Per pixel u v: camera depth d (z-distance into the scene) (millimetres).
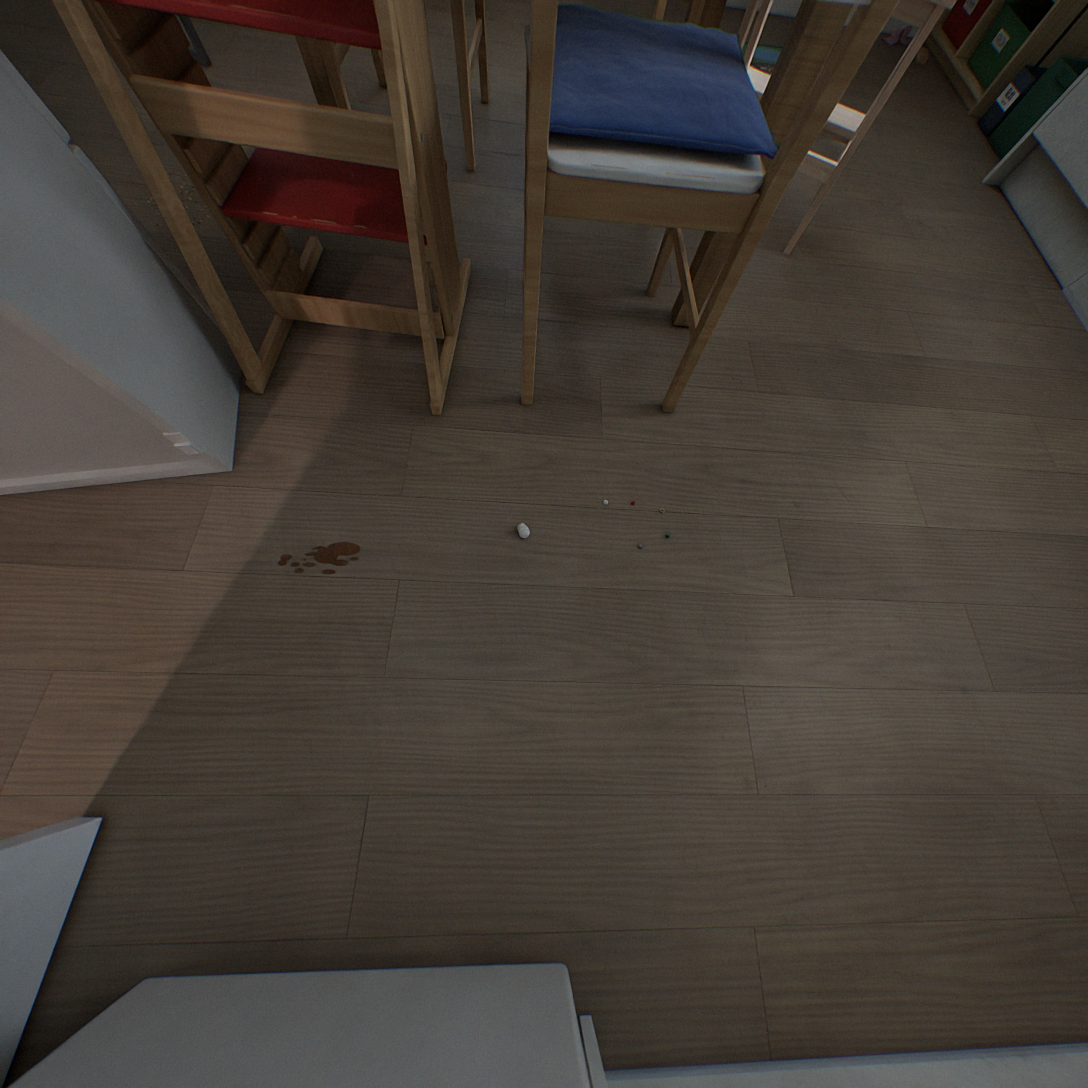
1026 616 877
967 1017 618
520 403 952
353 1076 392
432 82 648
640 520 871
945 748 760
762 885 654
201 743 650
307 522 799
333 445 865
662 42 625
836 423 1024
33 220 500
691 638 789
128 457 753
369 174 800
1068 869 706
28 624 688
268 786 638
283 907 588
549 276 1116
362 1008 473
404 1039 434
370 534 802
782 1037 589
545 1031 447
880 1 406
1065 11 1443
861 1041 596
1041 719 798
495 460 890
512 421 931
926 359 1142
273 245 866
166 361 687
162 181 622
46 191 522
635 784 689
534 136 513
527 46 659
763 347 1097
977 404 1097
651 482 908
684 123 561
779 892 653
